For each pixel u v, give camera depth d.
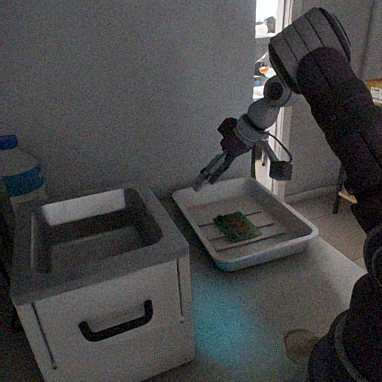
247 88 0.830
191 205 0.817
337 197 2.363
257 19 5.527
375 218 0.241
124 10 0.658
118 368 0.396
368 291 0.261
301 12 1.992
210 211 0.794
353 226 2.286
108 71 0.691
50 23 0.620
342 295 0.548
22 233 0.397
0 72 0.621
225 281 0.589
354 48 2.245
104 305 0.350
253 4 0.751
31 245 0.375
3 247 0.709
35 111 0.669
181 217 0.782
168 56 0.726
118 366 0.395
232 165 0.907
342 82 0.259
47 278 0.325
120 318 0.366
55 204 0.462
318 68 0.269
